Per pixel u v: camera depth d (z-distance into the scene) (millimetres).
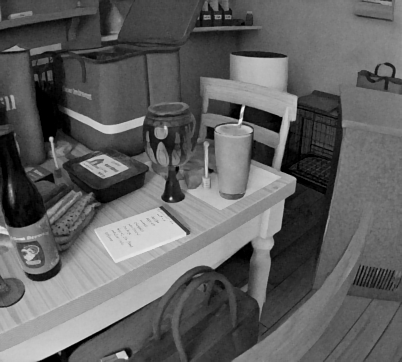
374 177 1107
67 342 545
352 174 1137
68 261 554
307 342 311
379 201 1136
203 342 515
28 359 494
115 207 709
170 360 482
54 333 519
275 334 275
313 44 2378
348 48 2169
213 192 758
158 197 744
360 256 384
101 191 693
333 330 1219
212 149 953
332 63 2316
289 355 284
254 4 2639
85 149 998
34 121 847
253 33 2768
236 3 2775
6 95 769
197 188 775
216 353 519
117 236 609
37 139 871
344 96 1357
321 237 1451
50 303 464
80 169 778
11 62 745
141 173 744
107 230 625
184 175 808
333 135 2528
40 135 878
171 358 485
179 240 609
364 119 1073
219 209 697
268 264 918
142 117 913
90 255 570
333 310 345
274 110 1099
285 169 2388
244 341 580
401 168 1051
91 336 1229
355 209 1188
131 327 773
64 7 1549
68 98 1010
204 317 559
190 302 850
